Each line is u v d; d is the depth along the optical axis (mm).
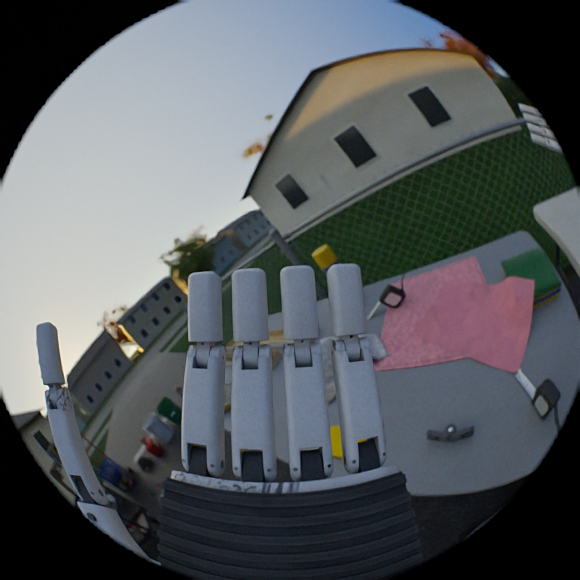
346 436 60
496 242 407
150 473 1503
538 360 141
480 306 340
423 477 178
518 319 222
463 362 294
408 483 185
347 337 82
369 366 73
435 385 309
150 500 1021
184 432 58
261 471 52
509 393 166
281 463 1068
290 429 61
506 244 366
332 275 85
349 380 71
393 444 272
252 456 57
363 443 59
